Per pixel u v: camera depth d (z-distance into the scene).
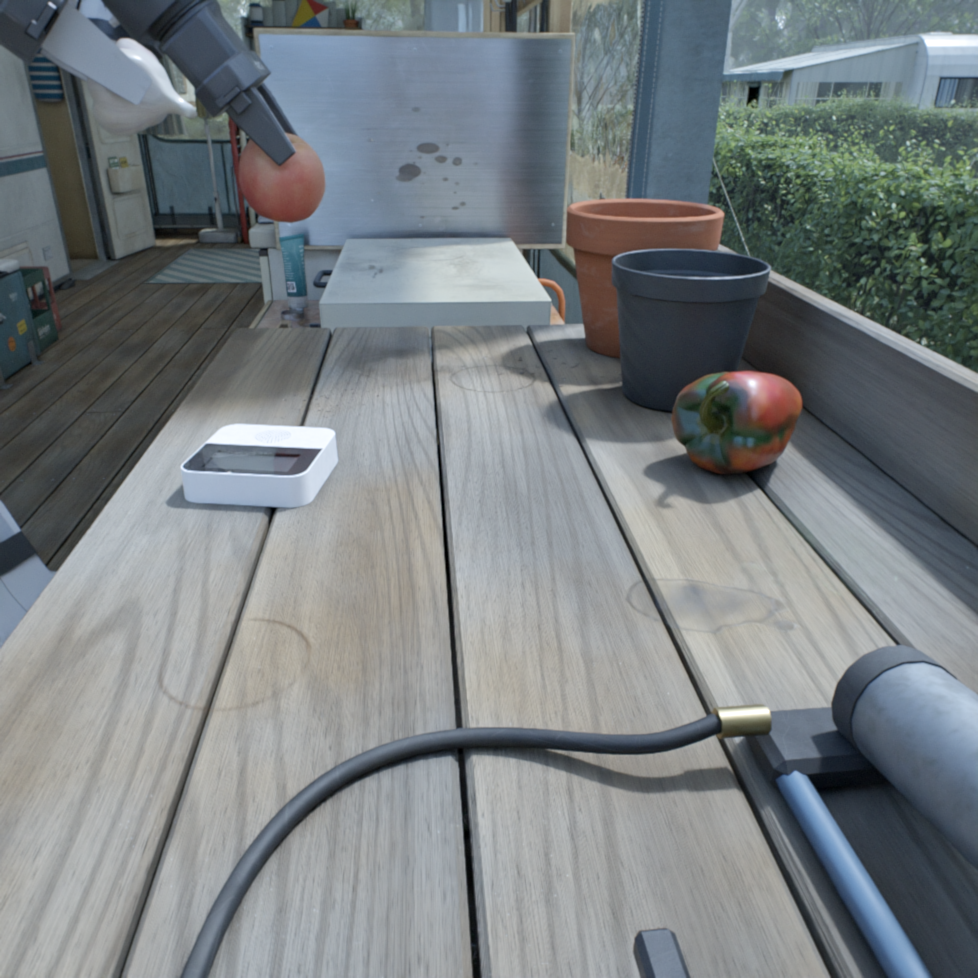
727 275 0.737
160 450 0.624
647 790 0.325
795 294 0.725
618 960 0.262
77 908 0.277
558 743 0.335
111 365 3.620
